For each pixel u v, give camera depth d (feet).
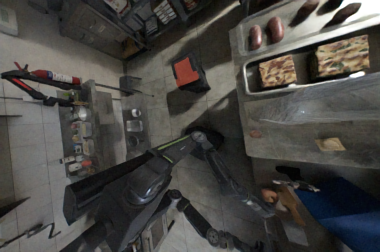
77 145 4.017
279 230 1.626
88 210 1.218
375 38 0.829
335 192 1.365
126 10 3.881
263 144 1.231
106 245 3.336
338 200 1.276
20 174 3.251
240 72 1.310
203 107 4.494
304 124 1.056
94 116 3.299
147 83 6.102
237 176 3.967
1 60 3.225
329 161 0.987
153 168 1.109
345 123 0.929
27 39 3.689
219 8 3.981
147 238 4.035
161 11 4.055
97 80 5.410
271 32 1.098
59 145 4.009
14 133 3.249
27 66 3.429
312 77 0.979
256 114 1.239
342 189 1.349
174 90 5.190
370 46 0.847
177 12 4.224
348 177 1.462
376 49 0.831
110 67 6.065
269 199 1.714
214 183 4.423
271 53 1.054
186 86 3.222
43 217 3.510
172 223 5.455
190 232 5.147
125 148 6.214
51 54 4.138
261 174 1.961
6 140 3.125
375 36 0.826
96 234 0.933
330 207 1.263
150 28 4.855
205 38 4.301
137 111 5.482
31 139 3.496
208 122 4.418
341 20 0.890
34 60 3.764
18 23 3.571
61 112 4.114
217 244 1.484
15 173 3.183
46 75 3.670
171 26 4.577
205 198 4.661
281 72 1.021
